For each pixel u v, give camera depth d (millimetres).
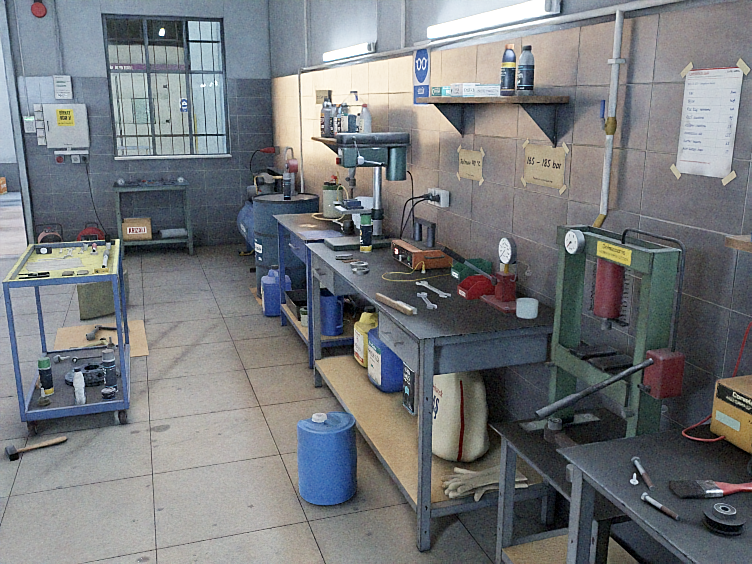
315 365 4232
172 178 8206
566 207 2719
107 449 3527
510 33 3038
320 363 4184
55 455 3469
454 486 2754
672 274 1869
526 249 3029
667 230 2206
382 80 4596
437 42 3634
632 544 2499
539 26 2734
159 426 3775
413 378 3444
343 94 5472
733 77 1917
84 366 4089
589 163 2559
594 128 2515
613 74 2331
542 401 3003
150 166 8100
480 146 3359
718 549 1337
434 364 2589
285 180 5944
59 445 3570
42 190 7810
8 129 13394
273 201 5896
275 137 8281
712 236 2034
